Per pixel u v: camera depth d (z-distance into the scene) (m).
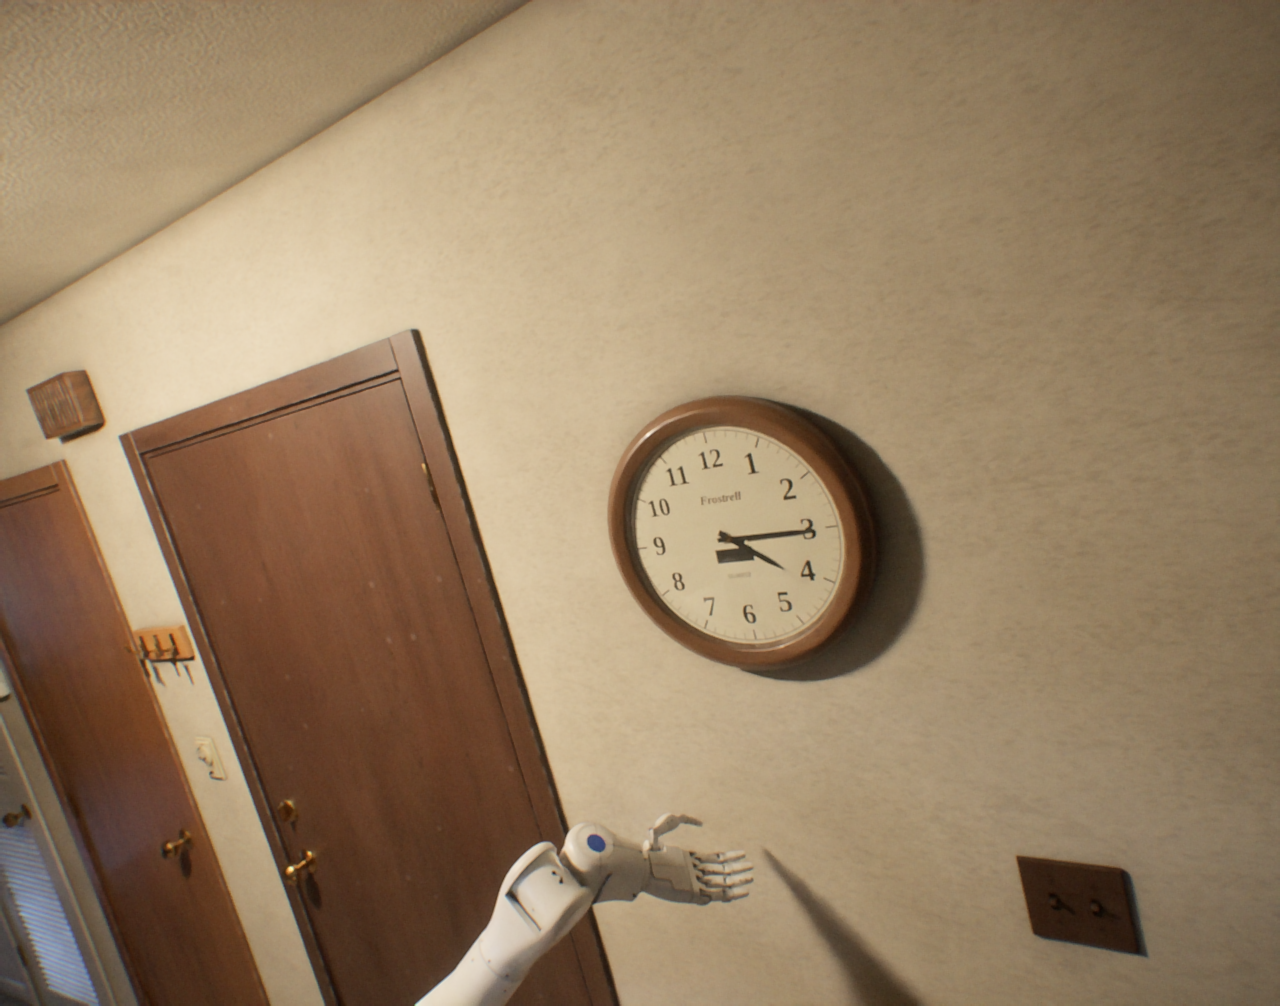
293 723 1.820
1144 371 0.816
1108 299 0.815
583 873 1.045
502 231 1.166
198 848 2.240
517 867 1.017
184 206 1.469
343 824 1.829
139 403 1.779
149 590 1.987
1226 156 0.742
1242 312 0.765
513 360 1.220
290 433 1.542
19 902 3.152
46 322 1.880
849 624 1.021
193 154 1.252
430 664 1.518
